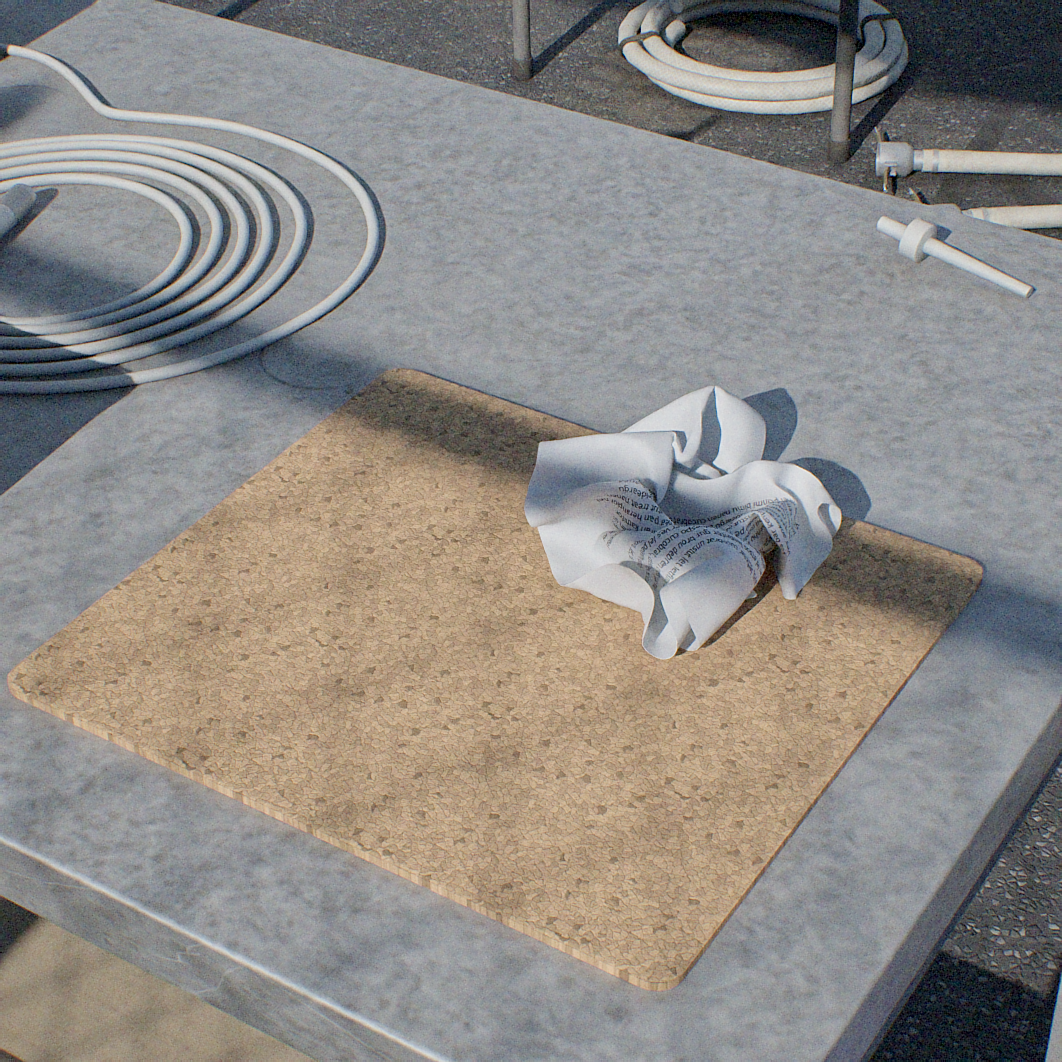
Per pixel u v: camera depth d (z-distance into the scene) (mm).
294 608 946
